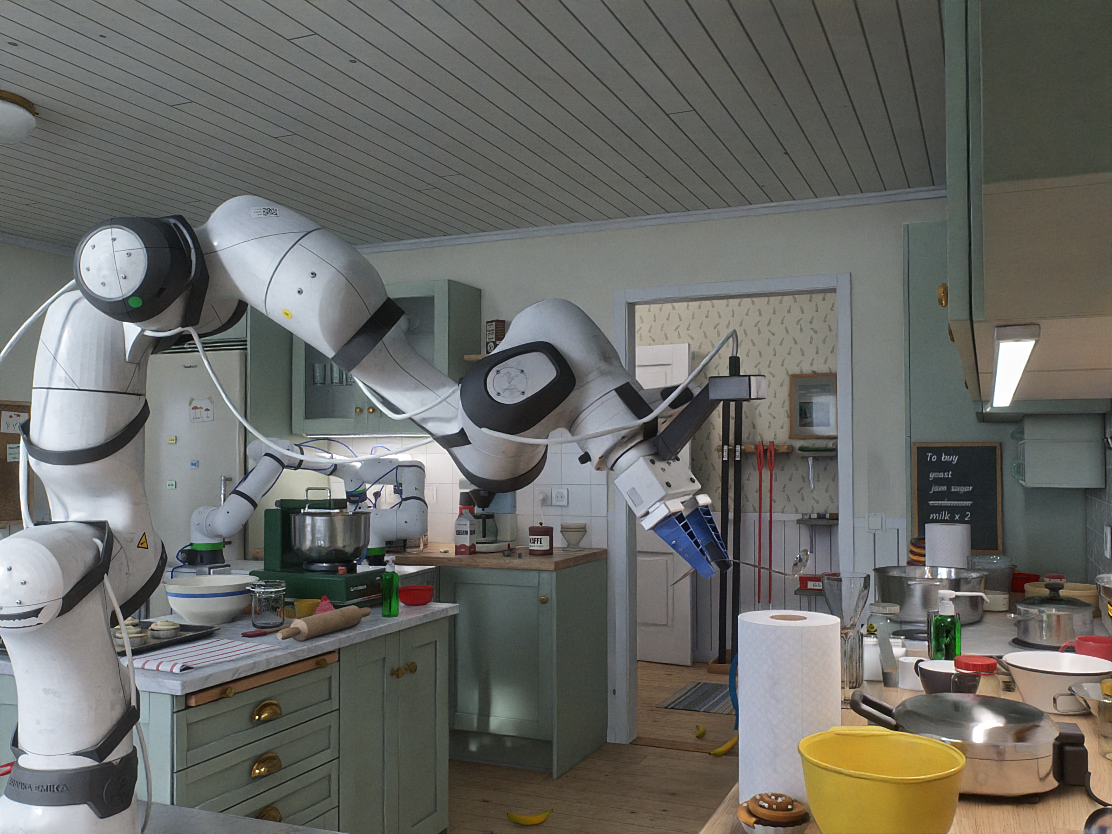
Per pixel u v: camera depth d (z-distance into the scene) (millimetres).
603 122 3324
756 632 1196
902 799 984
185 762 2142
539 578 4169
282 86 2994
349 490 4790
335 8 2475
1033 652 1785
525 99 3108
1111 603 2306
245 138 3481
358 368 1048
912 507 3552
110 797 1026
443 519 5012
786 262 4377
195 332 1041
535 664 4176
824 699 1180
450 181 4030
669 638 6352
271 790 2397
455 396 1083
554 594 4119
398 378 1071
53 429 1015
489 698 4256
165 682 2109
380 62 2814
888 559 4178
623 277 4675
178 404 4853
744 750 1214
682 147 3595
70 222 4714
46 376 1020
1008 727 1240
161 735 2120
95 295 962
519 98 3100
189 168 3840
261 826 1228
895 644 1984
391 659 2884
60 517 1080
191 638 2556
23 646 976
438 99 3106
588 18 2535
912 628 2485
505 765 4280
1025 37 432
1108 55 419
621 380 984
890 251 4206
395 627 2851
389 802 2865
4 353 986
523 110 3207
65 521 1053
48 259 5177
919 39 2668
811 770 1042
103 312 977
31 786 1003
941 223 3537
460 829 3553
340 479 5262
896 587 2543
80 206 4415
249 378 4749
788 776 1171
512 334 1008
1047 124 427
